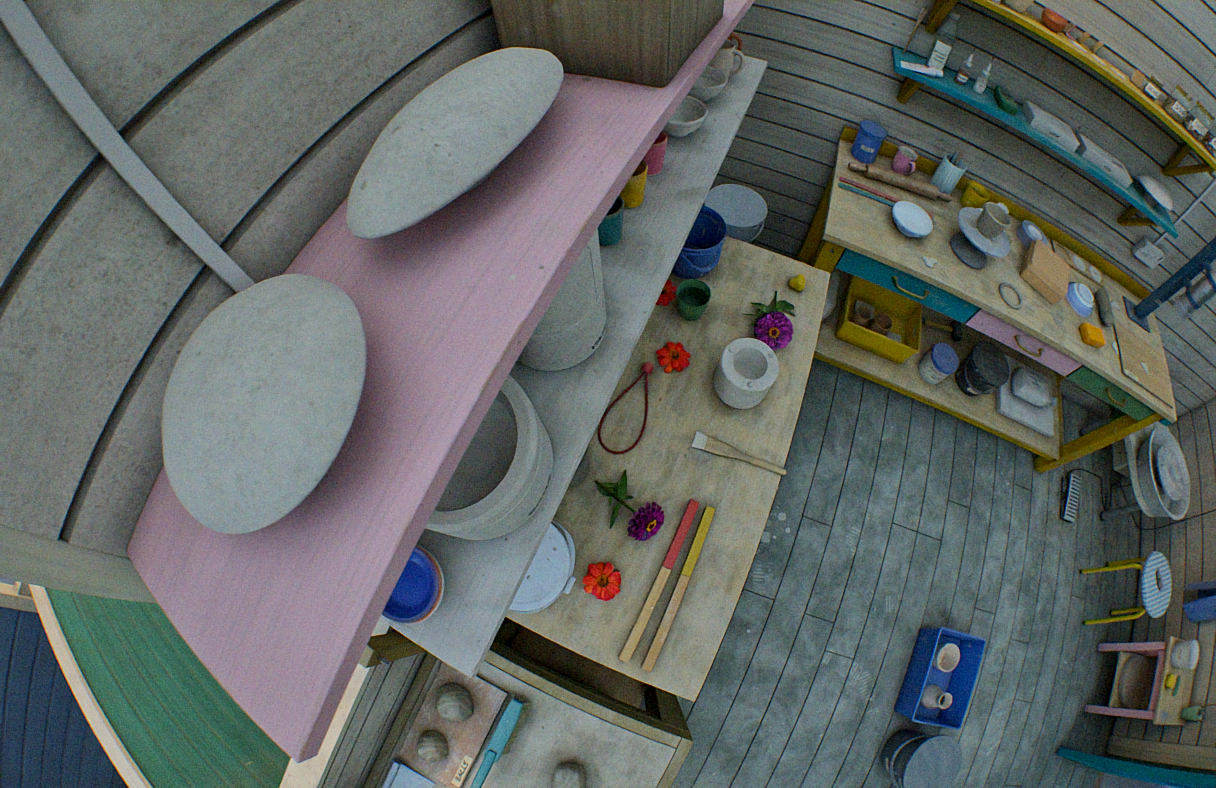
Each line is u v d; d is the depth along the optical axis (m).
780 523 1.721
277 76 0.233
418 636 0.471
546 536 0.804
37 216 0.110
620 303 0.665
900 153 1.318
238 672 0.182
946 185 1.282
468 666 0.455
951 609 1.470
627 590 0.891
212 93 0.193
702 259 1.137
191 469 0.166
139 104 0.148
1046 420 1.562
